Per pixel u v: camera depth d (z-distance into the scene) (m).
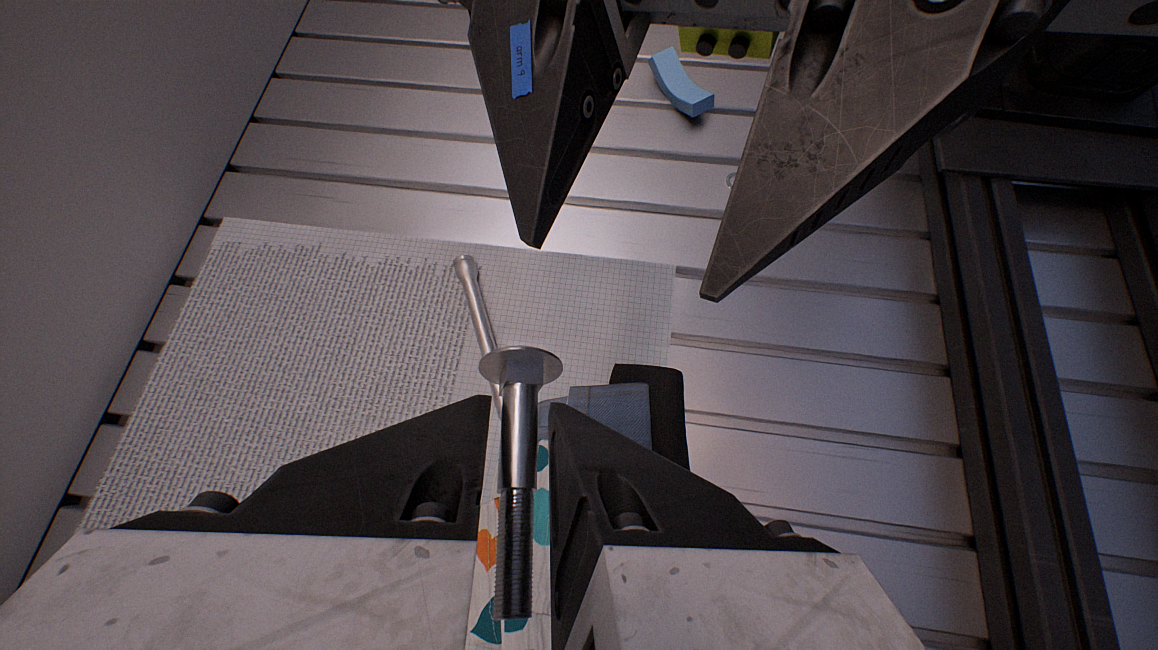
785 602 0.056
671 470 0.088
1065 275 0.349
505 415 0.111
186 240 0.379
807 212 0.082
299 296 0.361
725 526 0.070
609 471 0.083
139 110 0.332
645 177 0.392
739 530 0.069
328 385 0.335
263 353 0.345
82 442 0.320
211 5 0.377
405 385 0.333
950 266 0.337
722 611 0.053
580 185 0.391
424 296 0.358
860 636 0.054
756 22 0.117
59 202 0.292
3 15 0.257
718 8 0.103
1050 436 0.270
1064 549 0.253
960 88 0.072
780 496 0.300
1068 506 0.257
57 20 0.280
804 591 0.058
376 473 0.068
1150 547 0.283
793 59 0.080
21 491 0.290
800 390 0.324
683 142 0.404
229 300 0.362
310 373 0.338
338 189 0.397
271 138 0.419
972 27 0.068
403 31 0.463
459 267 0.346
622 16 0.115
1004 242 0.317
